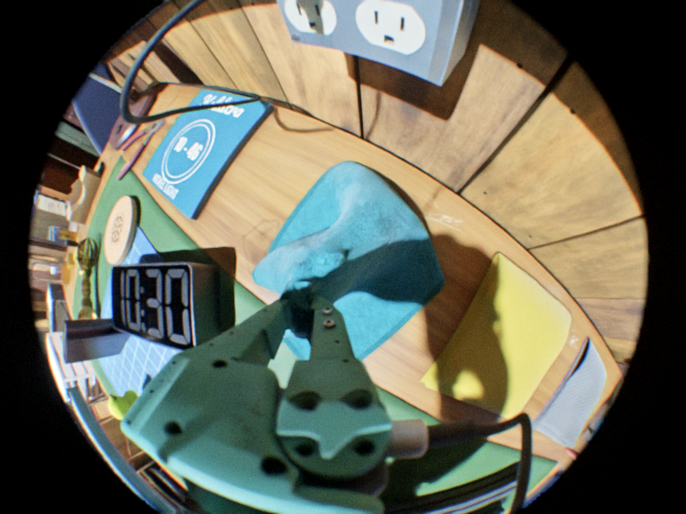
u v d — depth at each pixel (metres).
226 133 0.203
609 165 0.059
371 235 0.127
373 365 0.173
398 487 0.150
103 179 0.266
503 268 0.156
